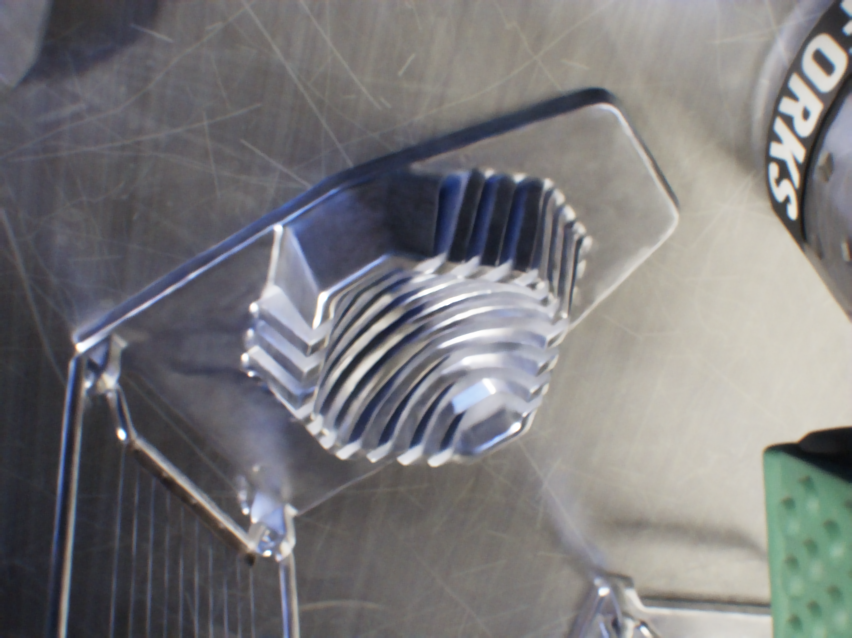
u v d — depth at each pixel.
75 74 0.266
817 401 0.353
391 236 0.273
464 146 0.286
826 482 0.087
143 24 0.263
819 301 0.334
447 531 0.357
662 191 0.302
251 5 0.264
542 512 0.359
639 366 0.336
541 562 0.370
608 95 0.288
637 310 0.325
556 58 0.283
